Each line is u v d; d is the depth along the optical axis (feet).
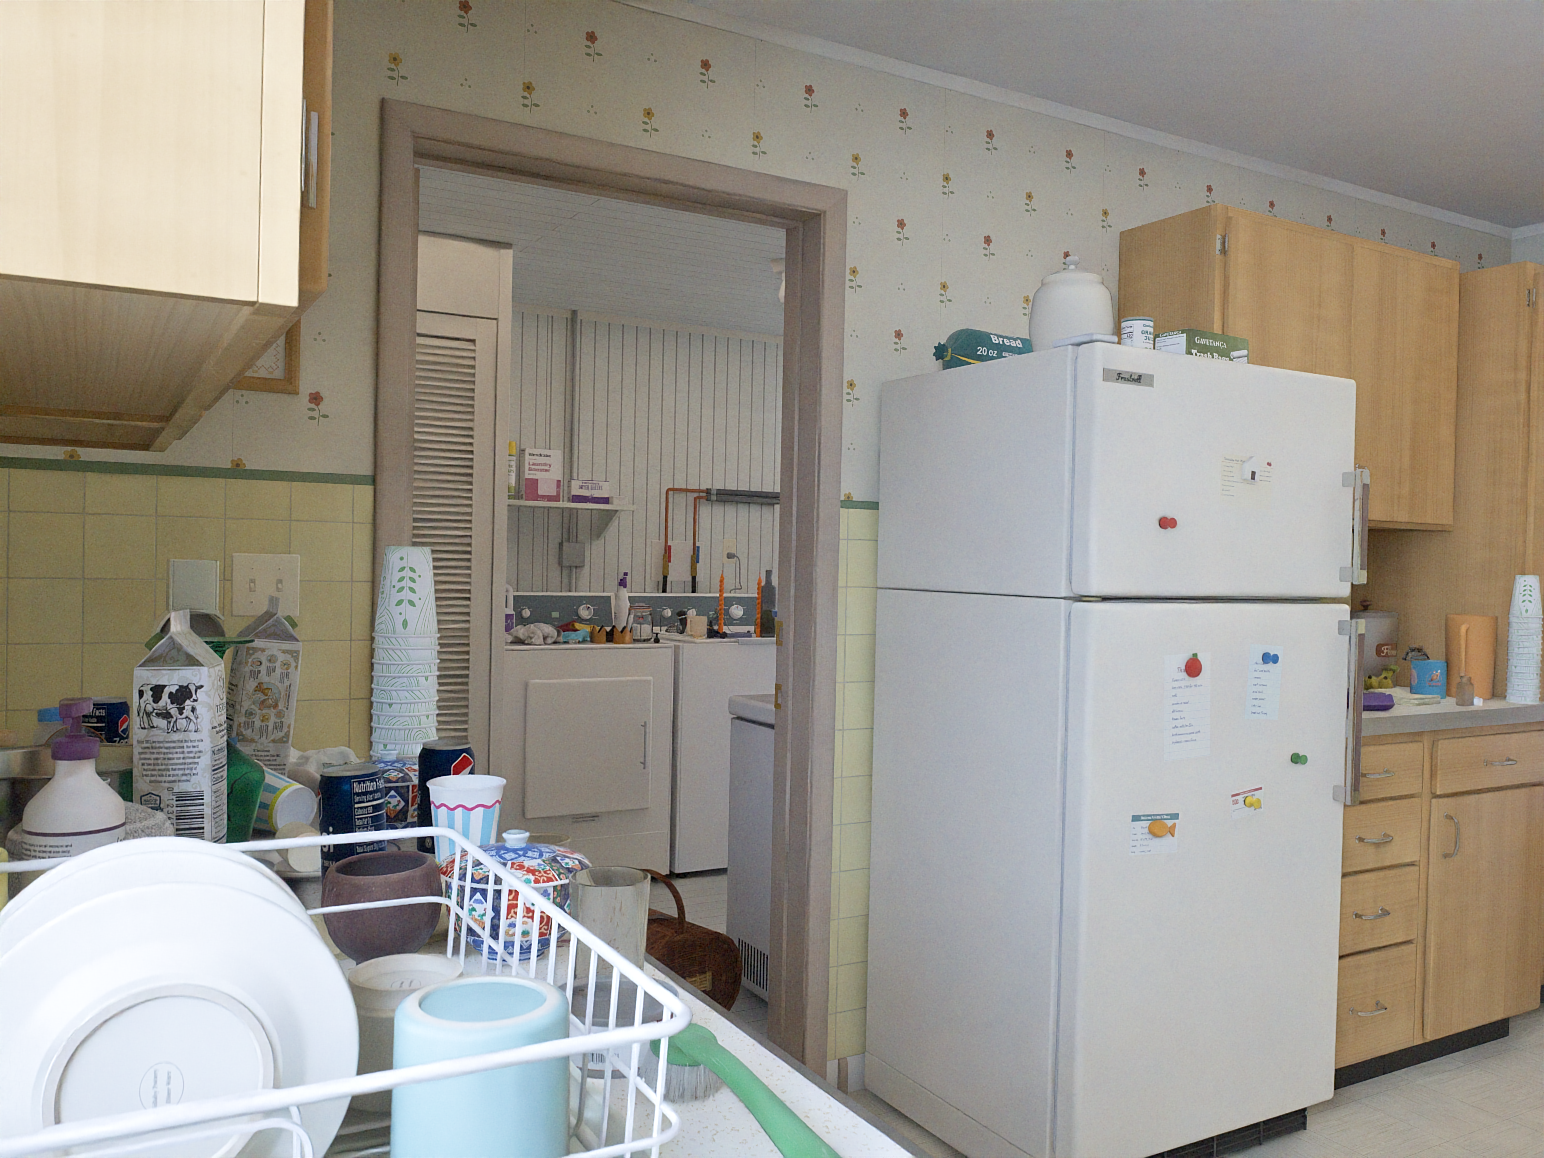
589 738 14.750
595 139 8.175
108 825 3.158
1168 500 7.631
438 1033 1.721
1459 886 9.852
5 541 6.601
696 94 8.575
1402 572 11.799
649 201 8.765
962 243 9.758
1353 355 10.458
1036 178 10.121
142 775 3.810
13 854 3.356
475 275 13.475
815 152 9.065
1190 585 7.747
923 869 8.743
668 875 15.755
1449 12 8.342
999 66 9.467
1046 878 7.637
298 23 2.092
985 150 9.850
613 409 17.634
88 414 4.057
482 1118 1.715
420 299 13.187
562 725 14.577
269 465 7.257
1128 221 10.646
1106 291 8.292
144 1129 1.380
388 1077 1.517
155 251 1.993
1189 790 7.788
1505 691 10.925
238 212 2.053
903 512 9.010
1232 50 9.061
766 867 10.969
